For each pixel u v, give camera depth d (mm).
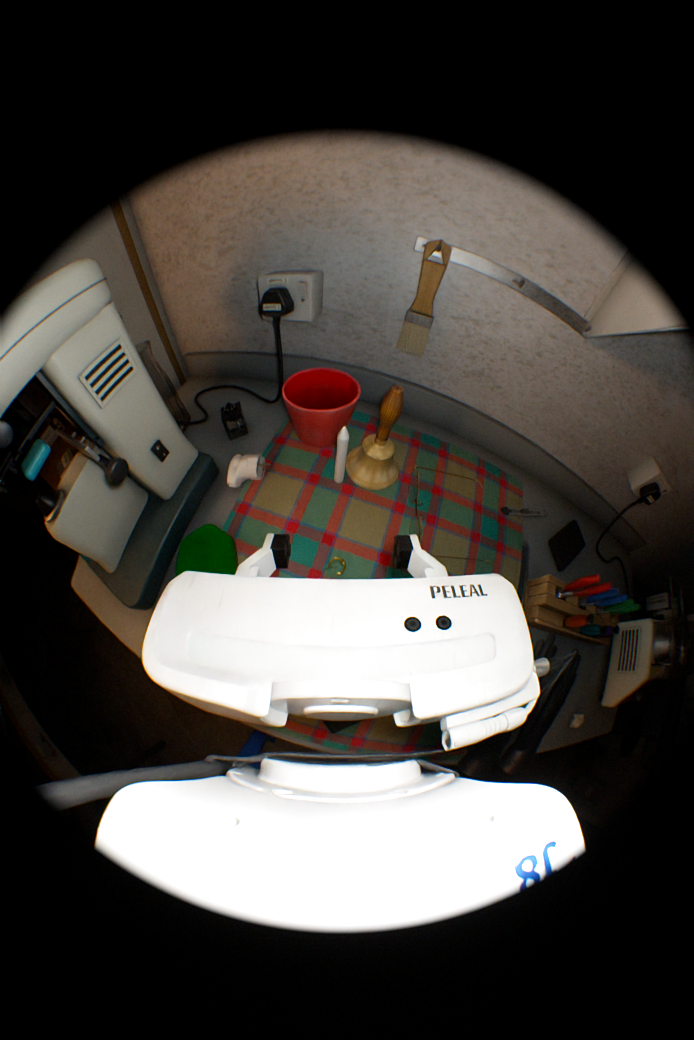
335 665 92
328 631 103
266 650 96
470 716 76
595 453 276
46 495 121
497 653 87
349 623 106
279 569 320
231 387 430
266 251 173
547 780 671
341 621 107
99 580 282
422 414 412
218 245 151
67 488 149
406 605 113
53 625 842
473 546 348
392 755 76
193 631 98
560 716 241
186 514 304
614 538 390
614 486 295
